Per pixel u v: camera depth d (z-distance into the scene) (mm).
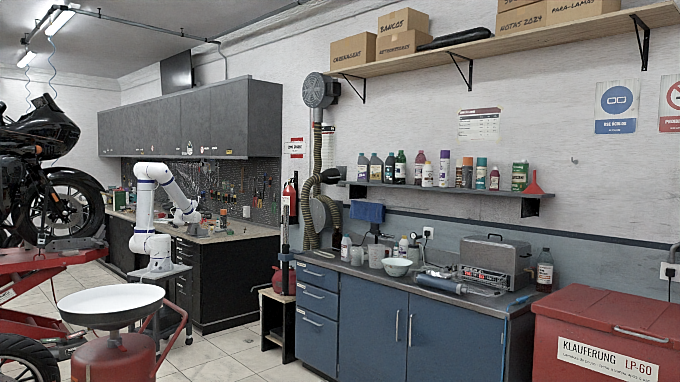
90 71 7080
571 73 2343
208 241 3827
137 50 5628
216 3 3871
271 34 4356
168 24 4508
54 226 3629
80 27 4681
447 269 2676
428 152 3039
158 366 1909
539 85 2469
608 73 2216
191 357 3436
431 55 2677
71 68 6873
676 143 2024
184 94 4988
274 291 3500
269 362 3381
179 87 5570
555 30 2134
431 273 2659
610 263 2241
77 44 5393
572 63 2338
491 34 2517
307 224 3394
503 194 2441
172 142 5288
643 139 2117
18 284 3327
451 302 2229
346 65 3209
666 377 1601
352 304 2794
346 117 3625
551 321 1896
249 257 4133
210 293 3876
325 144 3830
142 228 3469
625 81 2160
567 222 2386
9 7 4097
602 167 2252
